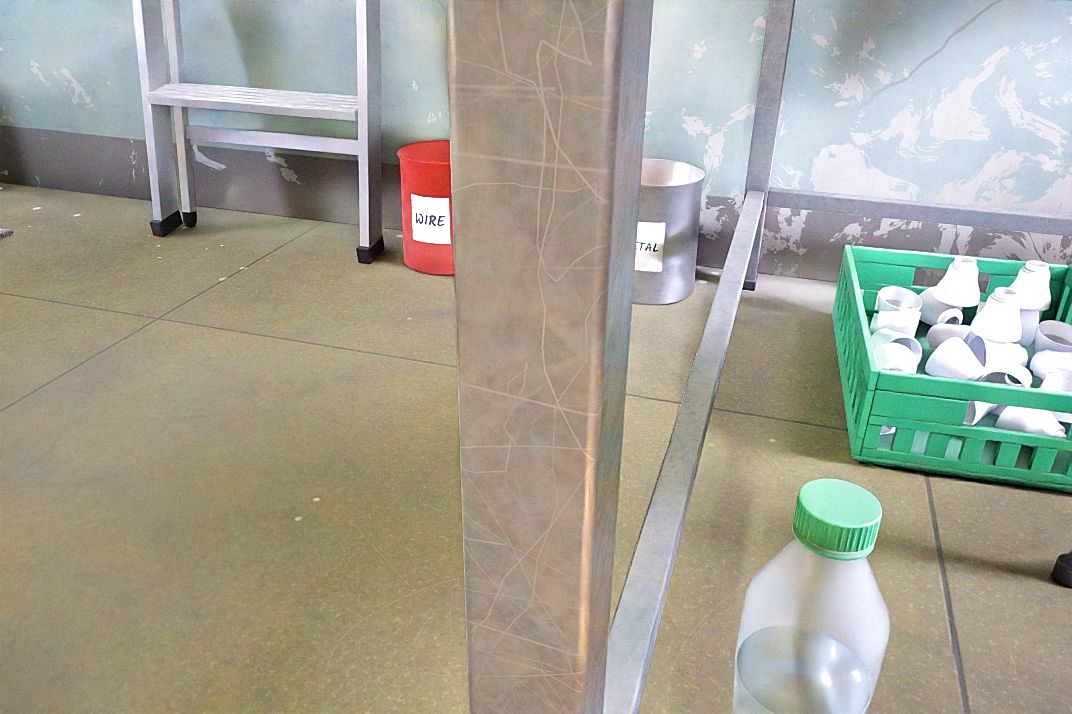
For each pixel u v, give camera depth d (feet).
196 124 5.414
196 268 4.697
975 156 4.154
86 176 5.866
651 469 3.032
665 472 2.080
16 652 2.246
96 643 2.277
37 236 5.127
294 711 2.090
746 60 4.275
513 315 0.606
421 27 4.701
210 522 2.736
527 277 0.590
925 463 2.985
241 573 2.526
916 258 3.937
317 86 5.046
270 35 4.993
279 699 2.122
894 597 2.471
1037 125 4.017
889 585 2.515
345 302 4.309
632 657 1.557
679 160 4.595
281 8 4.899
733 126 4.433
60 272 4.619
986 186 4.198
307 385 3.542
